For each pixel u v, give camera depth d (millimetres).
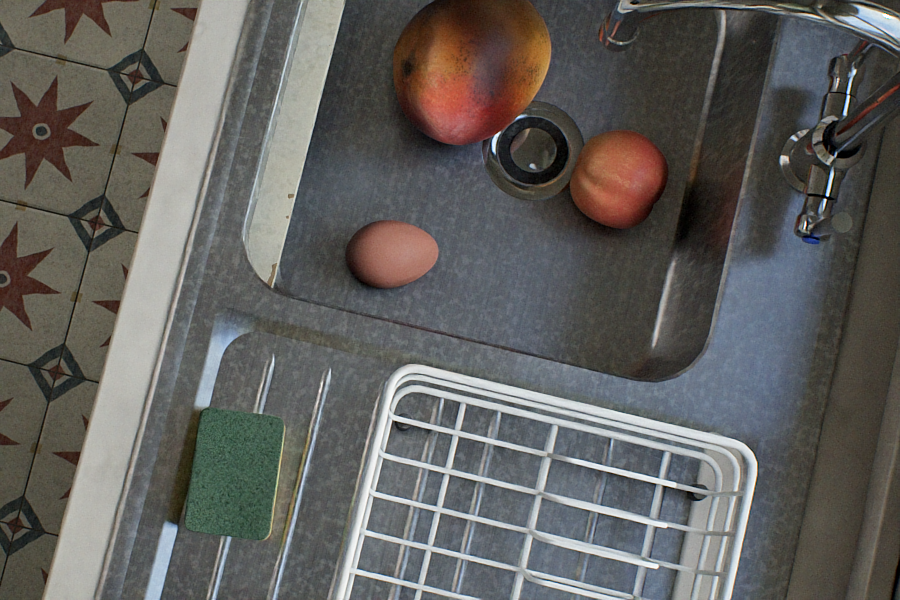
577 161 1567
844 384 1409
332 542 1396
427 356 1409
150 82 2363
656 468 1404
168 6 2377
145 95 2361
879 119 1244
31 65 2366
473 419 1409
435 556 1395
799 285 1417
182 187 1429
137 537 1390
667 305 1583
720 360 1409
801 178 1412
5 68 2365
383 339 1411
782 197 1426
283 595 1391
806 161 1379
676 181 1603
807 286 1417
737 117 1501
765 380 1407
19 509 2290
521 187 1601
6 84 2362
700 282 1484
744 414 1404
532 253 1595
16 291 2326
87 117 2357
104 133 2354
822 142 1371
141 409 1405
